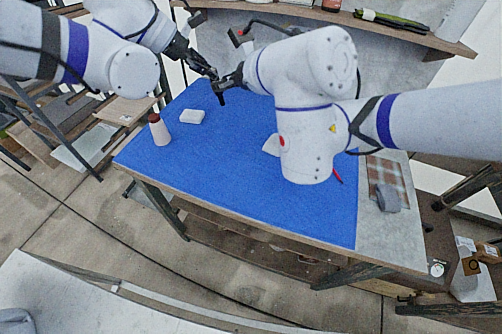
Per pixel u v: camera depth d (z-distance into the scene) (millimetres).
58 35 200
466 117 172
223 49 812
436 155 781
